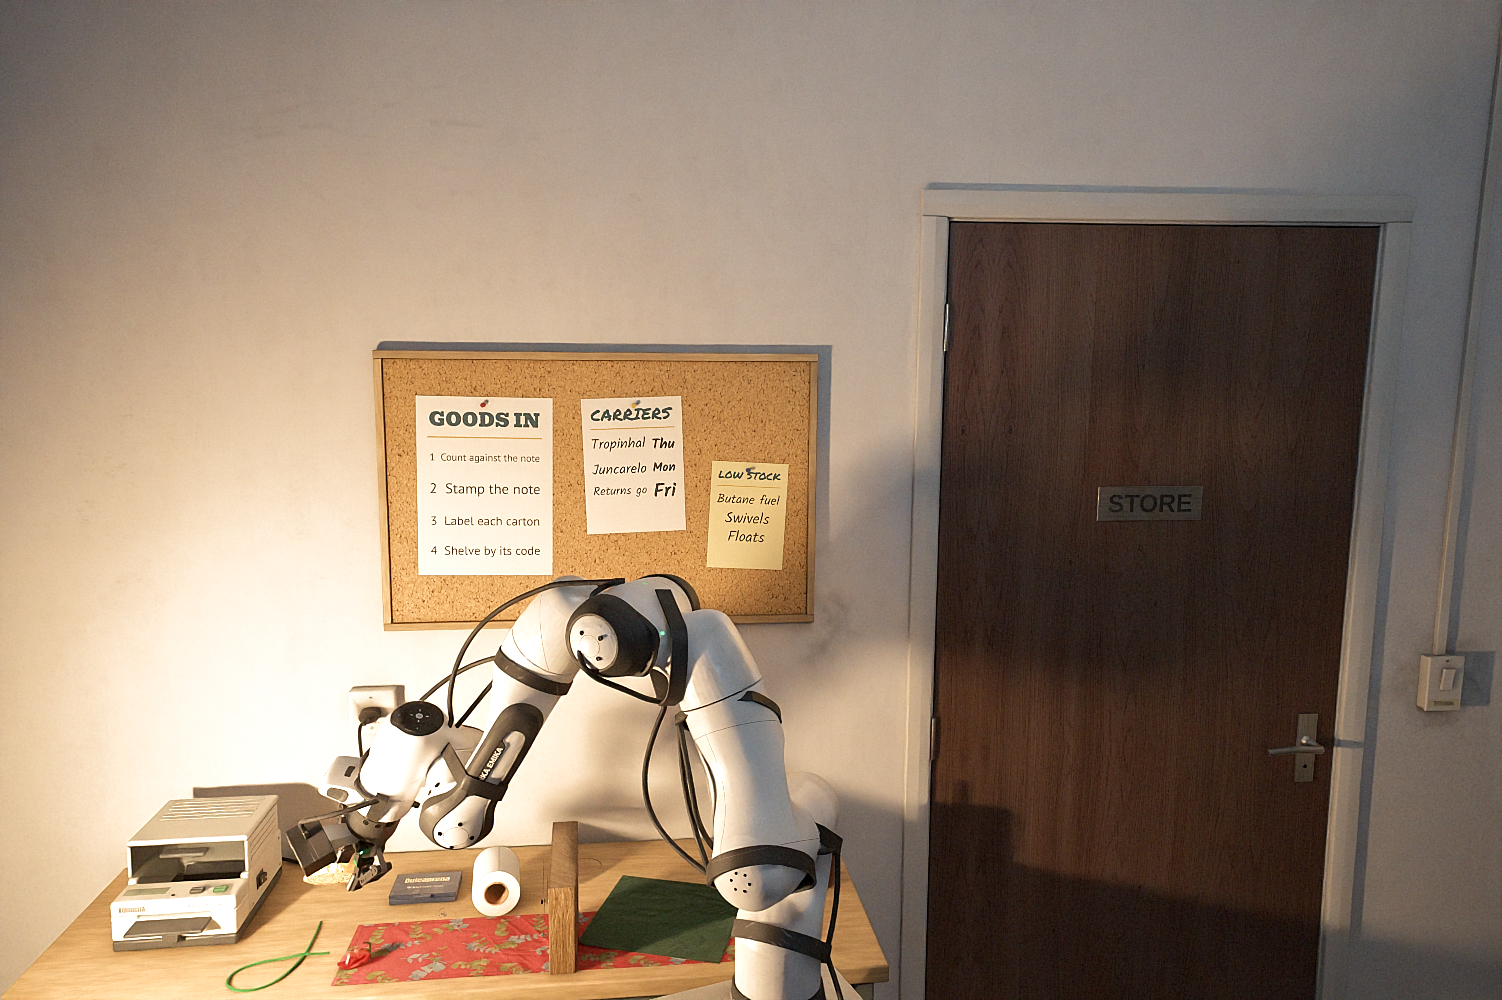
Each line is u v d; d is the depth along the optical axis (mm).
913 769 2237
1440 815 2401
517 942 1817
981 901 2313
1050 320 2153
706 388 2078
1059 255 2137
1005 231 2119
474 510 2060
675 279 2059
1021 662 2248
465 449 2043
